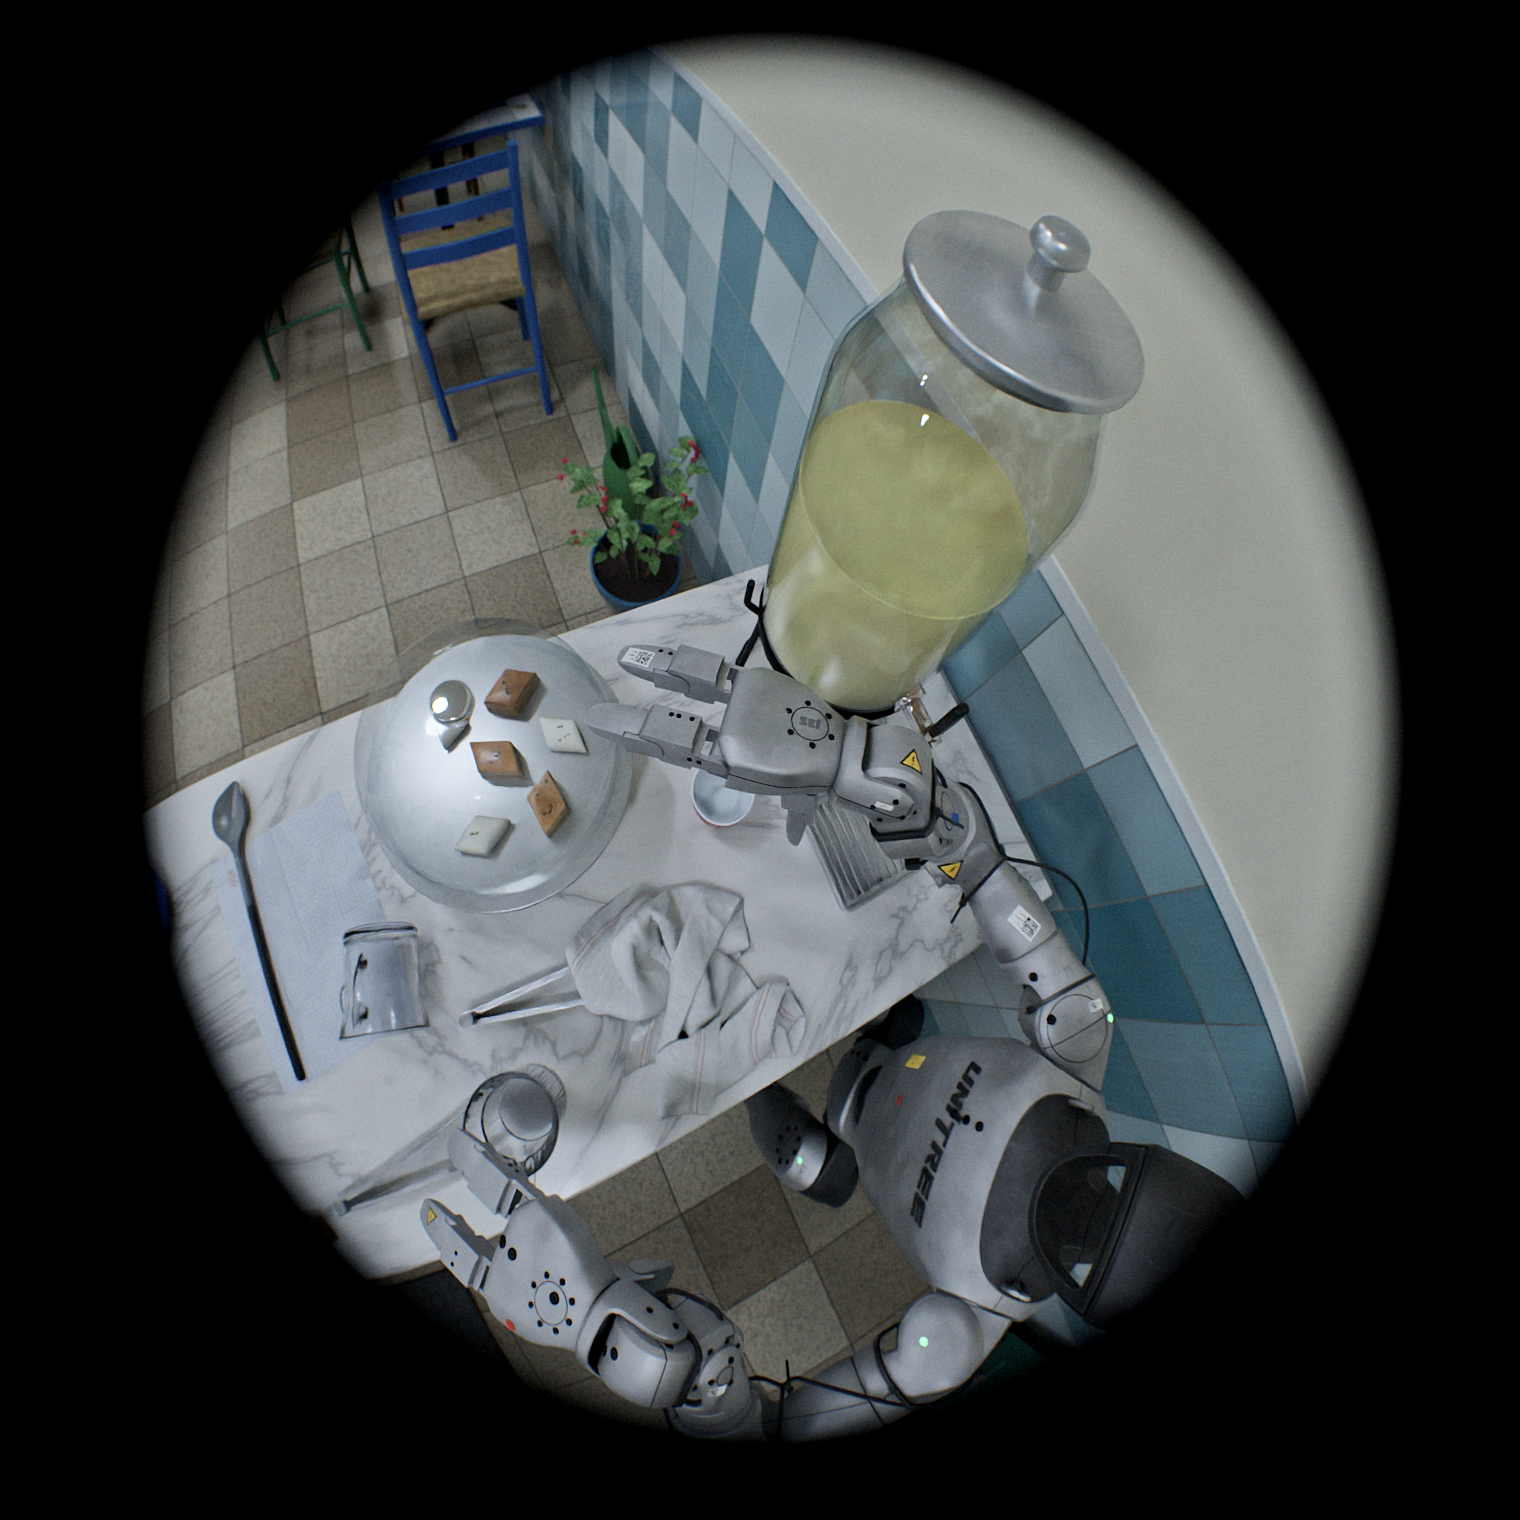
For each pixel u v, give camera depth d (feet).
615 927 1.944
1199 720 1.591
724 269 3.269
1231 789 1.554
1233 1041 1.754
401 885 1.894
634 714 1.218
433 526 5.621
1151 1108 2.234
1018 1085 1.488
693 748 1.188
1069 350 0.853
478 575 5.548
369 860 1.896
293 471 5.503
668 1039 1.839
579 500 4.462
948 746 2.493
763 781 1.187
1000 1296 1.247
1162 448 1.427
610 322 5.892
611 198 4.590
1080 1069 1.505
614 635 2.350
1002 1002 3.152
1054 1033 1.513
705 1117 1.860
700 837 2.157
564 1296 1.022
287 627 4.989
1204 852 1.683
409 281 4.390
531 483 6.003
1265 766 1.434
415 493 5.700
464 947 1.877
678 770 2.223
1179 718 1.654
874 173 1.954
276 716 4.723
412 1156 1.638
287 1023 1.658
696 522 5.427
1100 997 1.520
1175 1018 1.992
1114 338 0.906
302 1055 1.651
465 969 1.856
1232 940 1.677
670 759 1.209
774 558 1.603
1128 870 2.027
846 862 2.221
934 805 1.294
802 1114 2.695
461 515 5.721
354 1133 1.616
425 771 1.754
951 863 1.666
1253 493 1.245
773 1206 4.328
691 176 3.201
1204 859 1.690
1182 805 1.715
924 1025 4.319
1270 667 1.345
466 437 6.039
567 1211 1.173
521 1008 1.855
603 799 1.840
